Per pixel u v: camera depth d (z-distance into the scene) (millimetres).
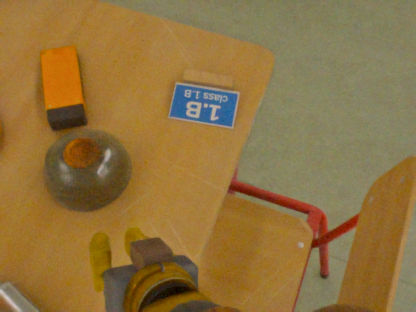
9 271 785
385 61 1744
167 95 920
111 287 518
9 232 812
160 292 536
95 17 997
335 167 1575
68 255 796
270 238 1080
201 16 1830
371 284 733
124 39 974
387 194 809
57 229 814
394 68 1731
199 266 1055
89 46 967
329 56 1753
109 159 798
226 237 1081
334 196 1534
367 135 1622
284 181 1556
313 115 1654
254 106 910
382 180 850
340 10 1840
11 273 784
